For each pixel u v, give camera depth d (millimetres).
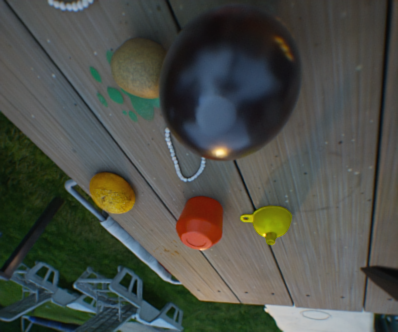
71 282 4169
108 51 207
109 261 2708
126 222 445
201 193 325
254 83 124
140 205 388
